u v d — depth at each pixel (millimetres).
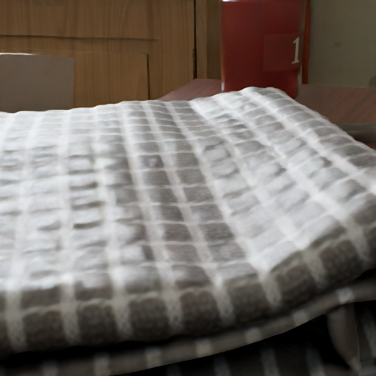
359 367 130
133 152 194
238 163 185
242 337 127
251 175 176
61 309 123
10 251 142
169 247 144
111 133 212
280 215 151
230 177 179
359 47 1294
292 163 172
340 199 140
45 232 151
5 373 124
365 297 128
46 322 122
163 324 125
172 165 187
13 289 126
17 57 457
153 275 130
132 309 124
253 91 250
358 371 130
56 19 919
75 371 124
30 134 211
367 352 142
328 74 1342
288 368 136
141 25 867
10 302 123
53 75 495
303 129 192
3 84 450
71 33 918
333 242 129
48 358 128
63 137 206
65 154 193
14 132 215
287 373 134
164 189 174
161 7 844
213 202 169
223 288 129
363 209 132
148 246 144
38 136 207
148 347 128
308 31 1258
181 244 147
